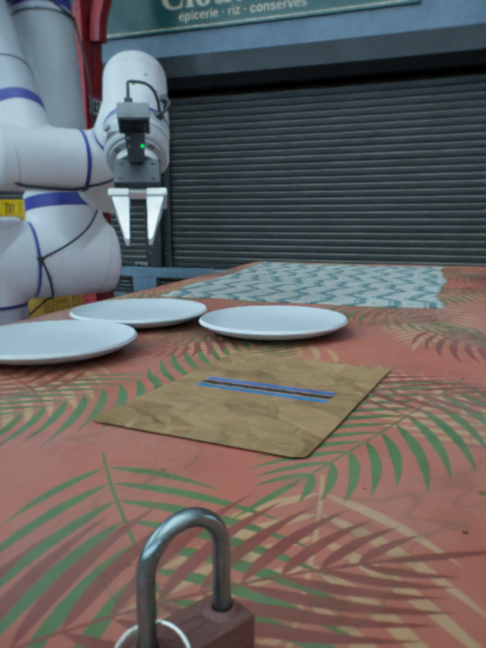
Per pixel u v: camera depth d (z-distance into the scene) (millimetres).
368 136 5556
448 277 1232
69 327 676
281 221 5975
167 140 907
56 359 529
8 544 260
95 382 501
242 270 1387
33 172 929
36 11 1225
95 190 1017
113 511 287
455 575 237
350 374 515
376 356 582
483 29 4847
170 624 148
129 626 209
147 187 853
